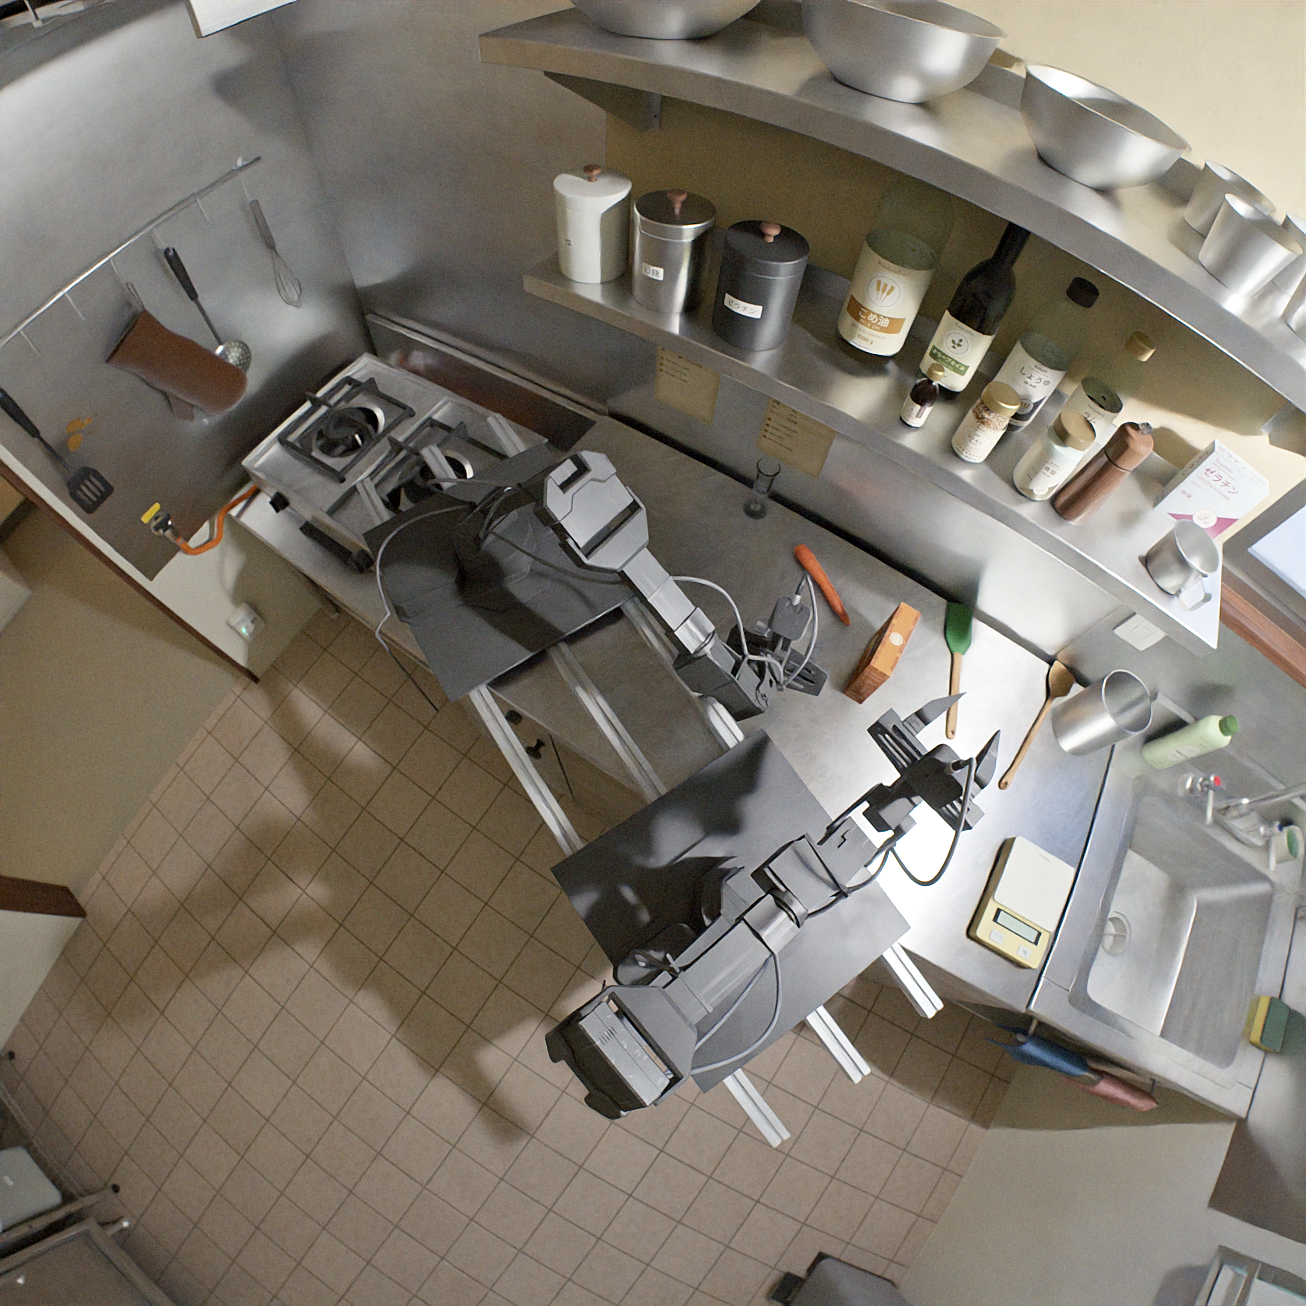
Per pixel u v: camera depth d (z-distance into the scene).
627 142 0.719
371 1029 1.403
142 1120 1.200
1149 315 0.531
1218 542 0.638
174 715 1.713
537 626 0.990
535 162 0.814
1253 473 0.533
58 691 1.708
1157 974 1.012
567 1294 1.137
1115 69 0.364
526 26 0.459
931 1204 1.257
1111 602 0.873
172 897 1.485
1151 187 0.408
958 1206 1.217
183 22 0.614
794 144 0.615
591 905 0.820
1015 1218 1.026
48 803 1.547
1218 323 0.329
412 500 1.306
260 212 0.944
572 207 0.643
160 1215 1.087
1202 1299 0.496
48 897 1.316
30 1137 1.006
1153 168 0.322
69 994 1.314
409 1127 1.303
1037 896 0.845
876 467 0.971
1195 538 0.580
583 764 1.035
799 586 0.764
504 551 0.949
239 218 0.962
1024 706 1.017
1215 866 0.973
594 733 0.961
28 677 1.717
